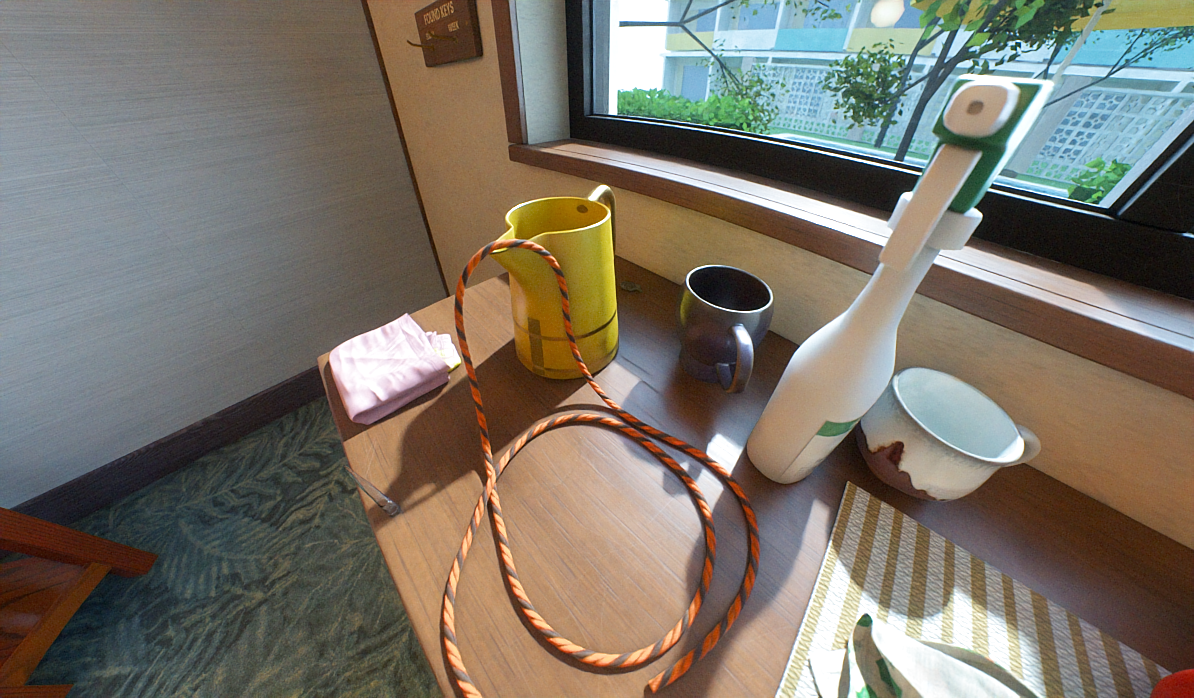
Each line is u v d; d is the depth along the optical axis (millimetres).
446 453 260
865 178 325
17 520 526
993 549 193
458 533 212
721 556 203
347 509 903
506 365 342
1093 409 202
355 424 277
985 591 173
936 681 135
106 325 716
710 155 446
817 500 229
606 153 494
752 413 296
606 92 583
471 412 294
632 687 151
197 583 716
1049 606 164
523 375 332
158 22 574
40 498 728
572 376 324
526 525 219
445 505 227
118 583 696
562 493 238
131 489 877
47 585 582
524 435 271
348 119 919
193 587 708
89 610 647
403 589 182
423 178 1084
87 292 668
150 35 575
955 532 204
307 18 739
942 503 221
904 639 151
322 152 912
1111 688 134
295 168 881
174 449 927
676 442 268
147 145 644
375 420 278
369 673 619
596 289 283
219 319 899
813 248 291
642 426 281
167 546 774
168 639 624
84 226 624
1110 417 197
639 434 273
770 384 324
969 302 218
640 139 516
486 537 211
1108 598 166
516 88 507
